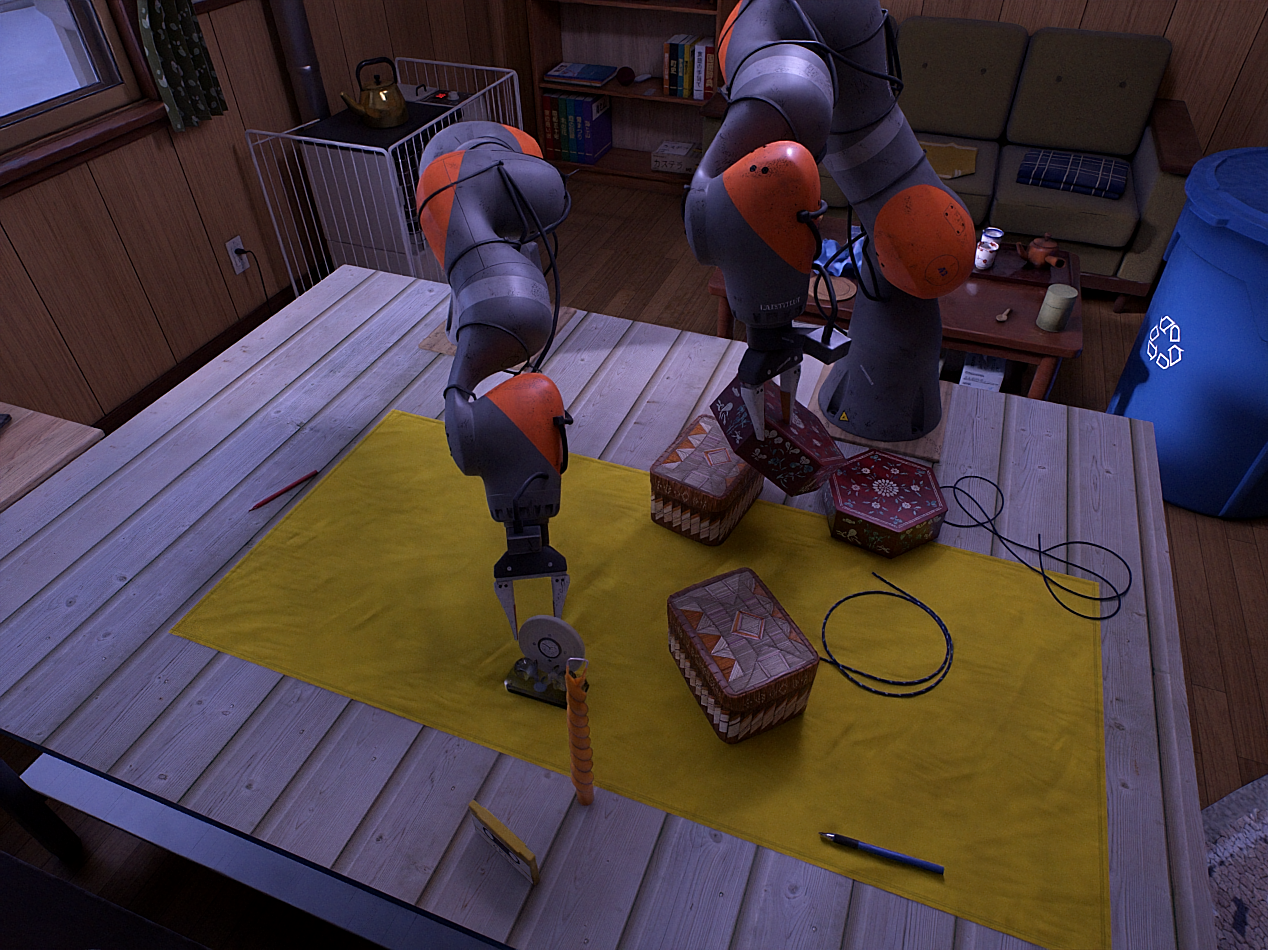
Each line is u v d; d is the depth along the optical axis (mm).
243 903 1643
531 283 1184
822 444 1195
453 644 1238
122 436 1612
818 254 1007
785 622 1127
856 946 928
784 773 1082
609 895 969
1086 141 3364
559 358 1811
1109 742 1115
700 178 1003
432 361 1803
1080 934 936
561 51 4204
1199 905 959
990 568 1349
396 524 1428
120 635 1253
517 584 1326
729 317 2676
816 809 1046
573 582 1329
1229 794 1803
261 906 1639
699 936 936
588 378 1754
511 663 1212
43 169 2338
